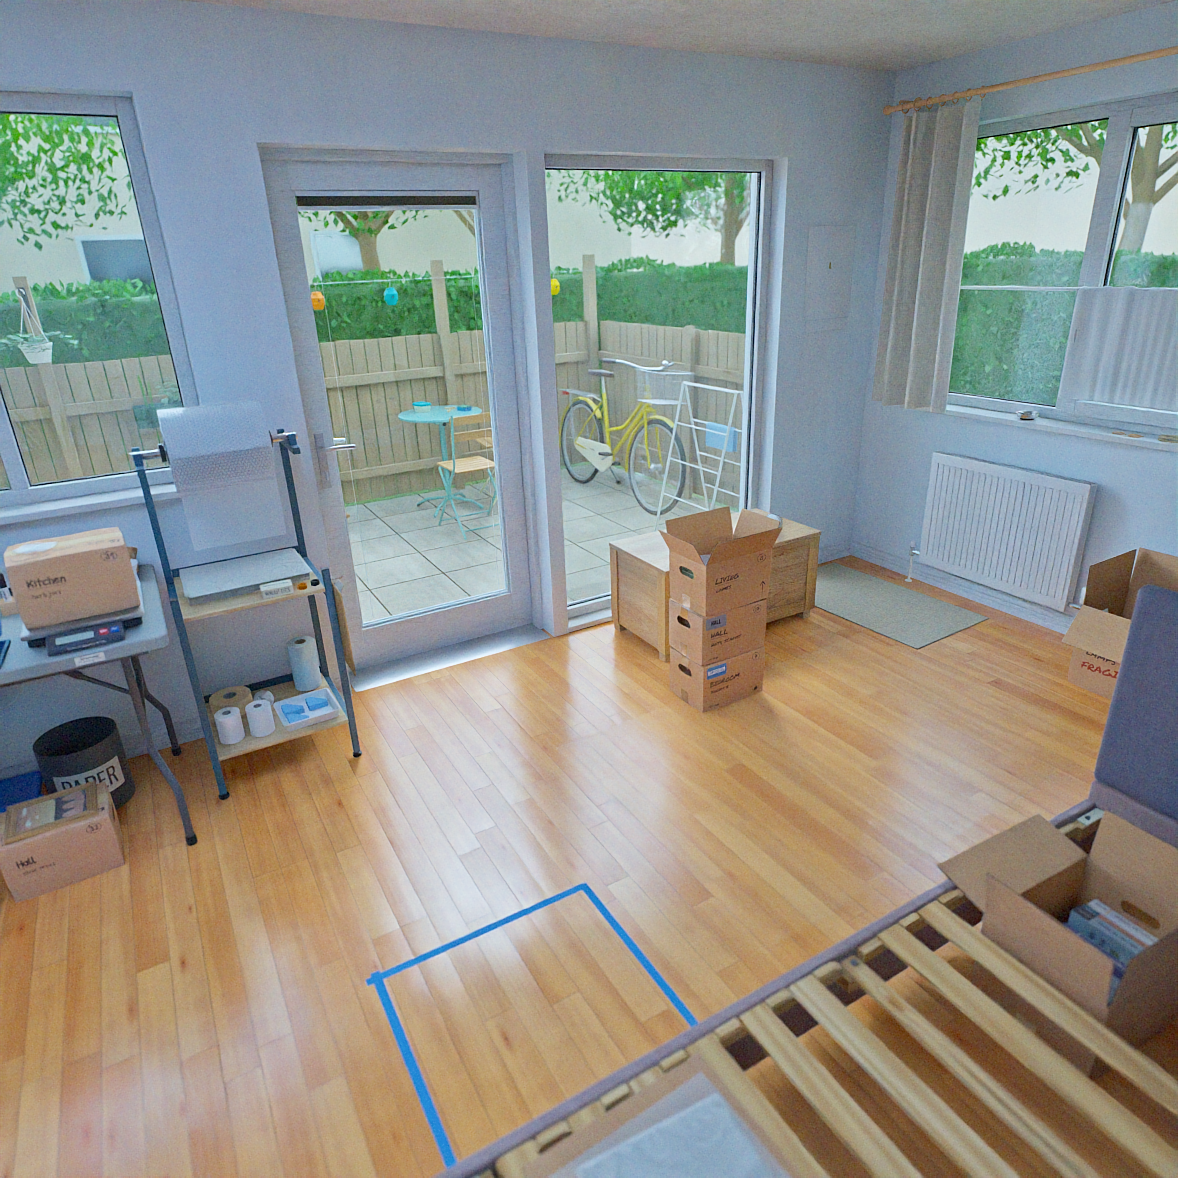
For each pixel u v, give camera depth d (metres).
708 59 3.378
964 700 3.247
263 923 2.280
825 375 4.278
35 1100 1.815
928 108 3.643
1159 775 2.093
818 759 2.911
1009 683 3.358
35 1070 1.883
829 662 3.586
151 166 2.550
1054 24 3.136
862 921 2.206
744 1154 1.408
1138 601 2.044
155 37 2.454
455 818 2.678
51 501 2.766
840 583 4.405
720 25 2.964
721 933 2.186
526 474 3.733
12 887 2.365
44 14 2.314
